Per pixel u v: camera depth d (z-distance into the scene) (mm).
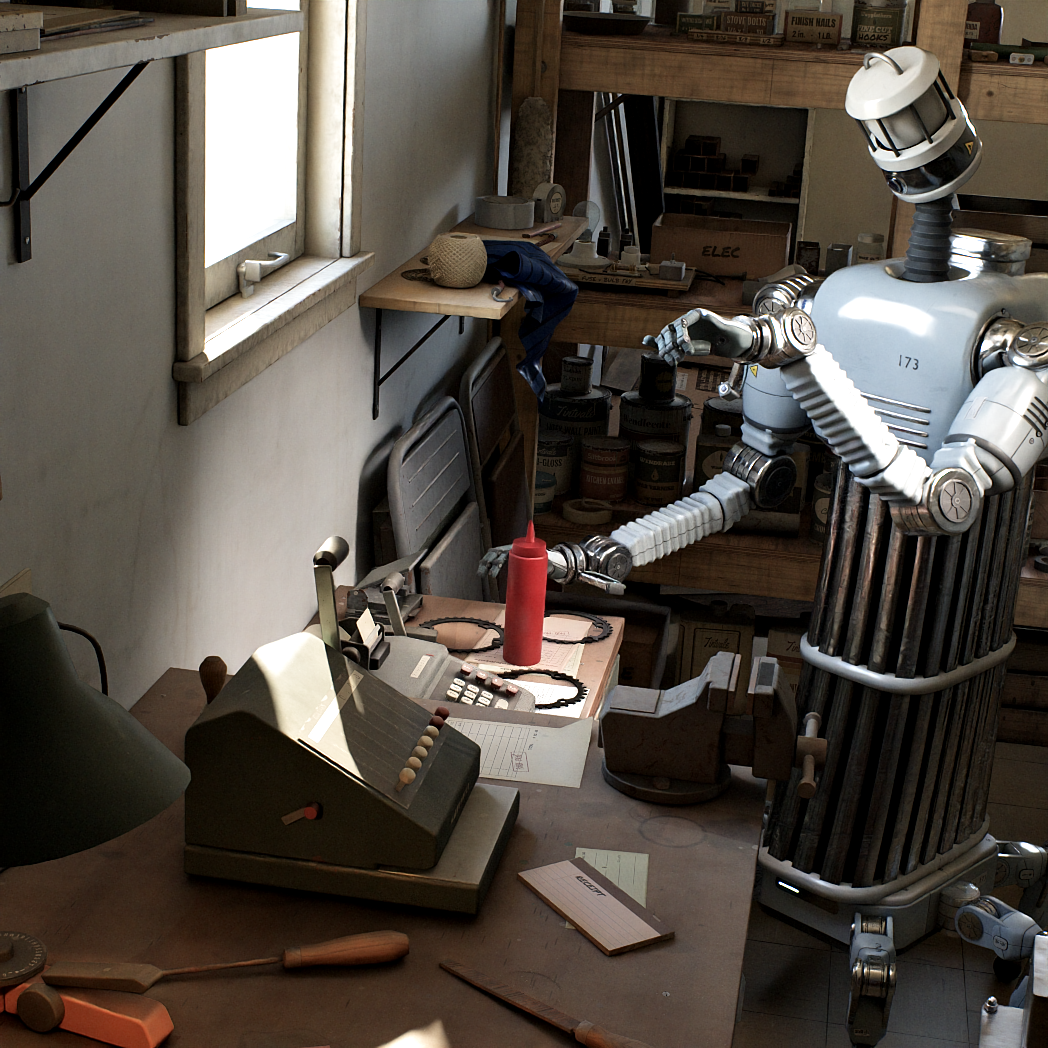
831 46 3906
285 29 1647
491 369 3662
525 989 1591
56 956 1600
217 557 2335
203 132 2075
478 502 3470
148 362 2030
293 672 1770
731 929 1703
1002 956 2959
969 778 3066
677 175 7025
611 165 5646
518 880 1766
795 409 2968
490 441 3578
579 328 3987
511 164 3871
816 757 1939
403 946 1610
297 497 2662
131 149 1918
